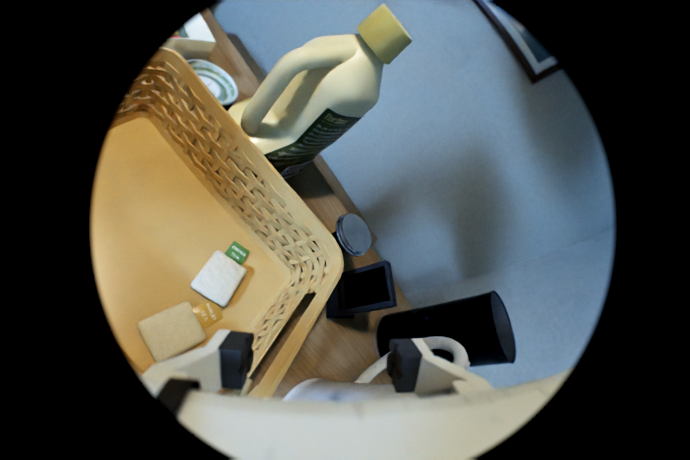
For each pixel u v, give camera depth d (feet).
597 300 1.653
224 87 1.153
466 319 0.970
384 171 3.161
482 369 1.929
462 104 2.407
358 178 3.387
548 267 2.446
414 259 3.562
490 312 0.913
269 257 1.008
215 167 0.857
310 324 0.667
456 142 2.608
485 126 2.399
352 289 1.059
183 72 0.697
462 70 2.258
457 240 3.118
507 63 2.038
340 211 1.517
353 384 0.758
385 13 0.673
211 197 0.917
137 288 0.620
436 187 2.941
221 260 0.819
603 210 2.125
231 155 0.809
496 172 2.547
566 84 1.840
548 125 2.107
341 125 0.966
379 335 1.260
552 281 2.243
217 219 0.902
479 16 1.937
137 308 0.599
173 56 0.664
